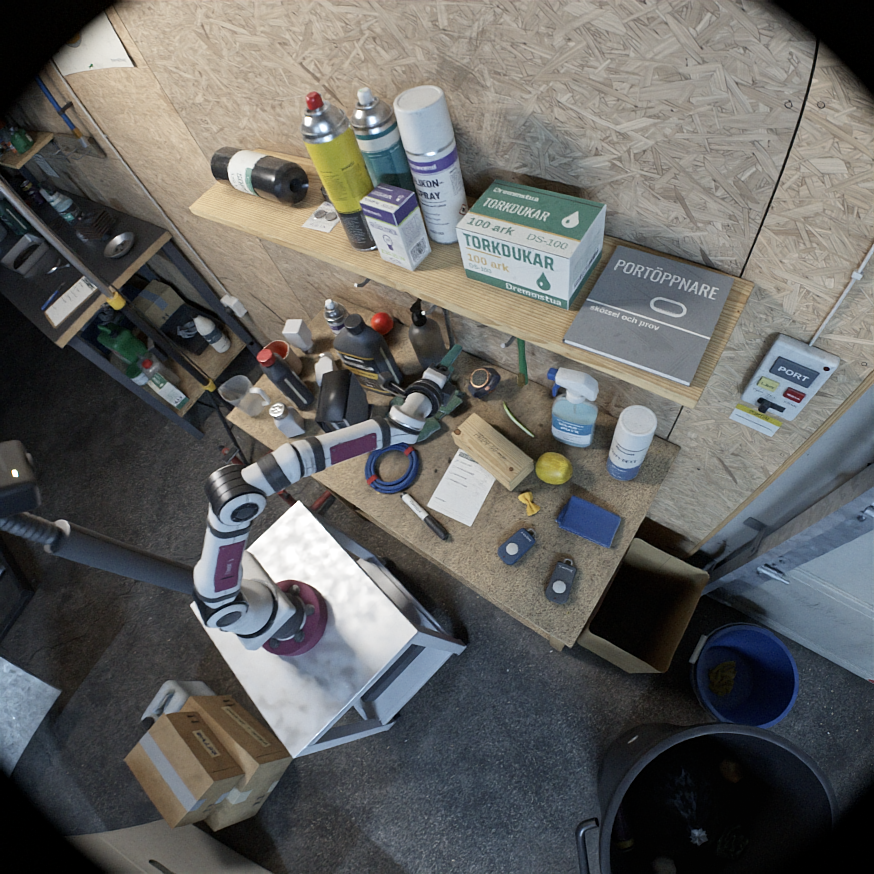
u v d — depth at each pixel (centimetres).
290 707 101.0
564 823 139.0
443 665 168.4
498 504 97.3
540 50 47.1
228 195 86.9
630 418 78.9
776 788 99.1
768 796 103.4
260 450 226.4
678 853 106.1
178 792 125.9
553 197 56.2
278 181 74.7
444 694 164.0
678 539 135.5
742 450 84.3
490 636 169.8
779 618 141.4
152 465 236.0
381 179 67.0
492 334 103.0
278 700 102.2
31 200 226.3
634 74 43.8
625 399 93.8
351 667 102.6
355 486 105.6
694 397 50.3
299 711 100.3
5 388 295.4
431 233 67.7
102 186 177.0
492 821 143.2
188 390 226.4
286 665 105.4
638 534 151.4
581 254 54.0
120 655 193.0
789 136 39.7
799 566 108.0
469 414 108.2
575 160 56.7
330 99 70.9
